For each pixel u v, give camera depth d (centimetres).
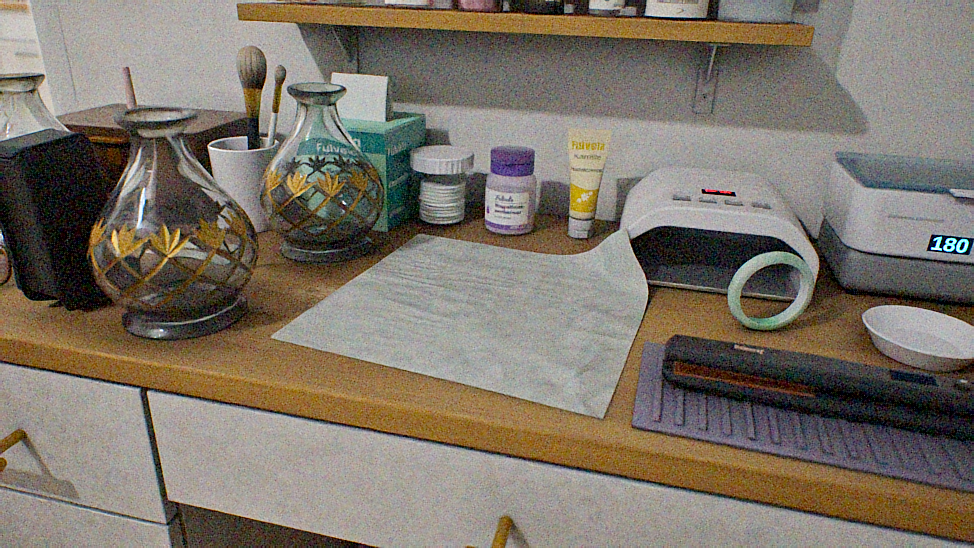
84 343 52.3
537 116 82.9
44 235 52.7
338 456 49.2
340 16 72.1
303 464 50.3
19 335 53.1
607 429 44.0
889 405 44.1
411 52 83.8
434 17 69.7
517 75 81.6
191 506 59.8
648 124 80.0
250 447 51.1
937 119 72.4
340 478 49.9
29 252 54.0
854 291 64.9
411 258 70.1
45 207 52.2
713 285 64.5
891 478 40.3
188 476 54.0
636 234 63.8
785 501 41.1
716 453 42.0
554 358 52.0
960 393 42.3
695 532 43.8
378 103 77.3
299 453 50.0
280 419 49.2
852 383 43.5
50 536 61.8
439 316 58.0
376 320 56.9
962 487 39.4
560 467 44.8
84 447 55.8
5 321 55.2
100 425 54.3
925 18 69.2
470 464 46.4
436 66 83.7
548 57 79.9
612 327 57.1
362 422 47.1
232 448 51.6
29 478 59.3
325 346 52.7
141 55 93.3
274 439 50.1
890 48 71.0
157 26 91.1
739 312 56.3
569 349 53.4
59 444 56.5
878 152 75.0
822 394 45.0
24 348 52.8
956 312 62.1
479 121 84.9
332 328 55.4
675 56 76.4
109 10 92.0
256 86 75.5
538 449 44.2
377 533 51.2
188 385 49.9
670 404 46.3
